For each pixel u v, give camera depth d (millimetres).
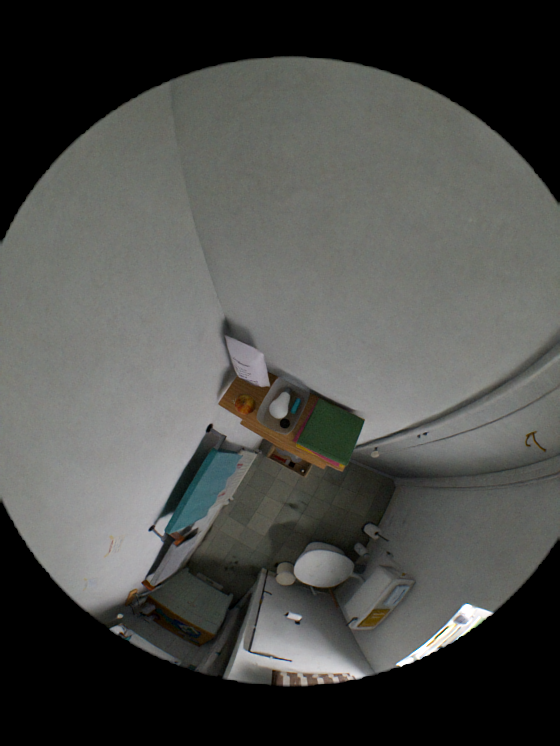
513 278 99
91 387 220
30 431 89
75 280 130
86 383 207
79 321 164
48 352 121
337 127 77
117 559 276
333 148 104
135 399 335
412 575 605
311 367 521
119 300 221
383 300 250
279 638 325
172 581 802
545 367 106
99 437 254
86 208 81
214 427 769
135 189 129
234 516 1517
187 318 394
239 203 210
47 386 128
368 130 69
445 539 630
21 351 69
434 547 659
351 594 882
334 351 412
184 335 410
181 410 514
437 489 1010
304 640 322
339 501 1603
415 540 873
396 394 419
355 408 595
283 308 378
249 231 252
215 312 476
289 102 54
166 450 502
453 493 852
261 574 1136
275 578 1055
